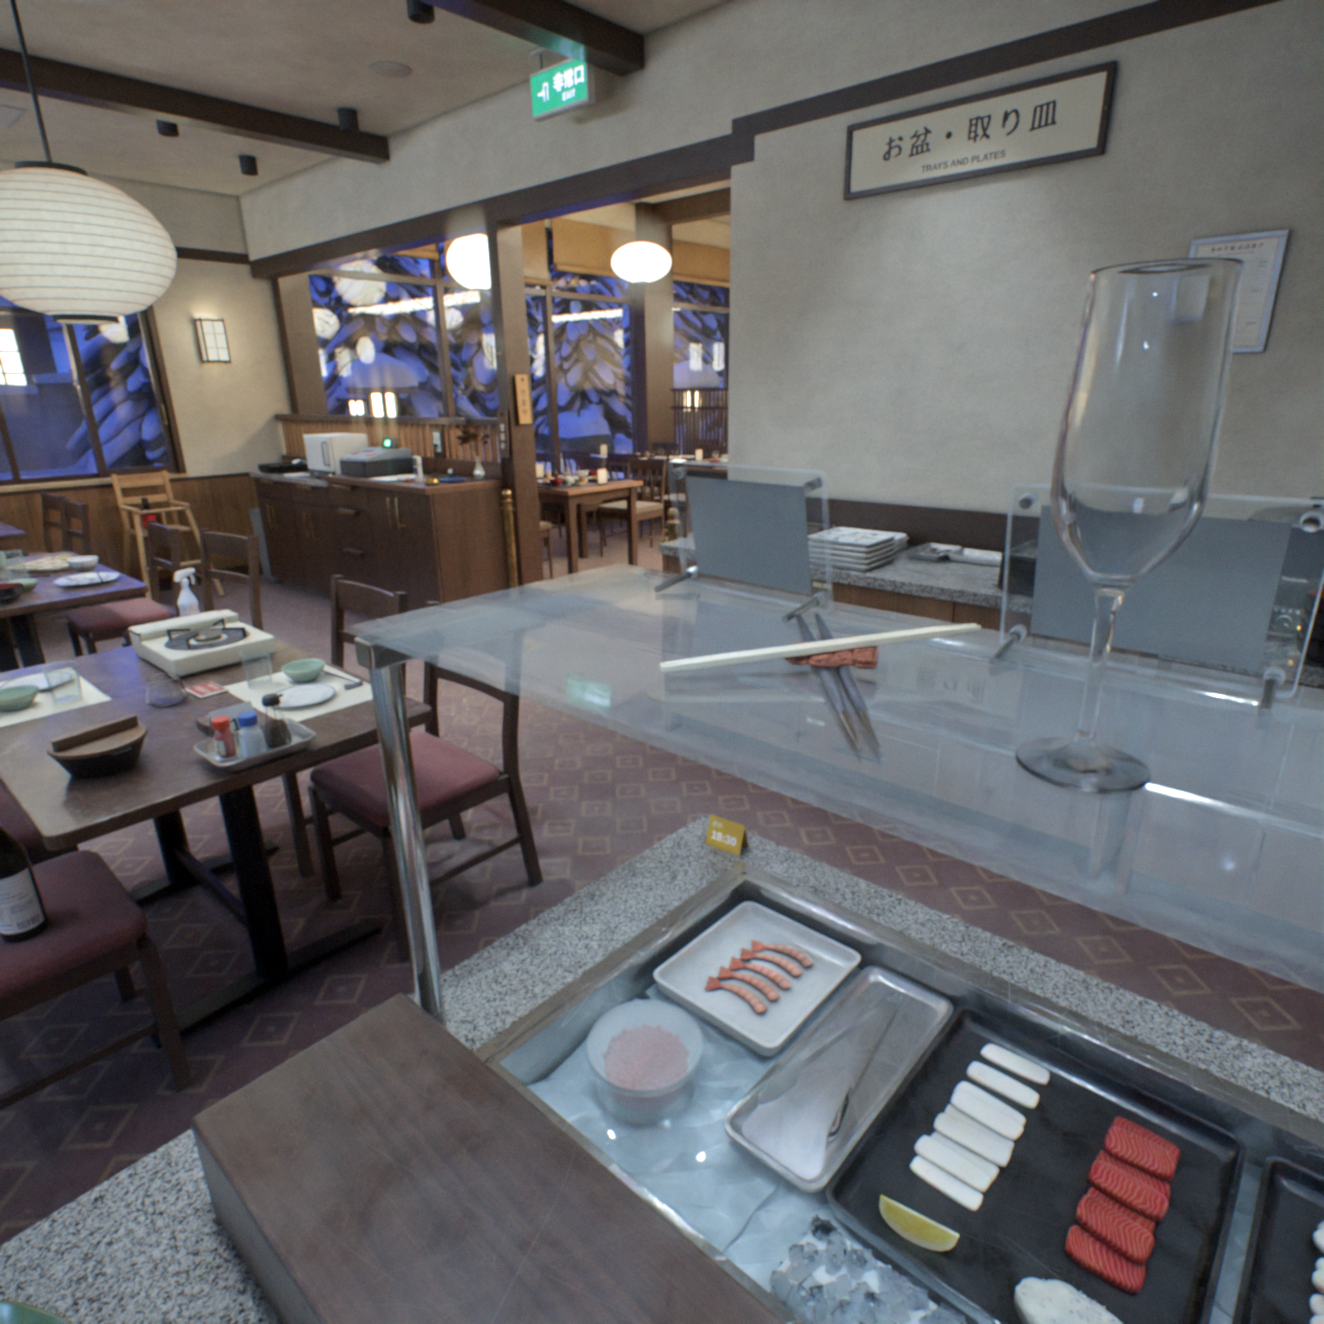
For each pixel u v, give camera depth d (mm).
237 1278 587
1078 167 2532
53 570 3566
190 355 6124
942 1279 597
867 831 2772
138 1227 624
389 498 4791
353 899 2440
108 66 3690
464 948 2219
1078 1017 814
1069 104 2499
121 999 2032
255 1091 623
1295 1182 678
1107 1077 770
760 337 3442
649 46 3446
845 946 952
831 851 2656
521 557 4943
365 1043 667
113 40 3421
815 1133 736
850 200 3037
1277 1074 747
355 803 2125
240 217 6184
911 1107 758
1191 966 2112
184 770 1674
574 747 3454
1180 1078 742
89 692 2121
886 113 2873
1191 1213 659
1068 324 2659
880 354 3110
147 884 2465
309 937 2273
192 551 6412
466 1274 492
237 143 4853
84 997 2058
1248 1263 605
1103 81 2428
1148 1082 760
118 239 1645
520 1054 791
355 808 2125
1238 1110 711
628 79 3558
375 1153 571
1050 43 2499
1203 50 2267
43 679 2201
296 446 6620
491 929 2296
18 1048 1900
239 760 1642
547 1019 822
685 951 950
